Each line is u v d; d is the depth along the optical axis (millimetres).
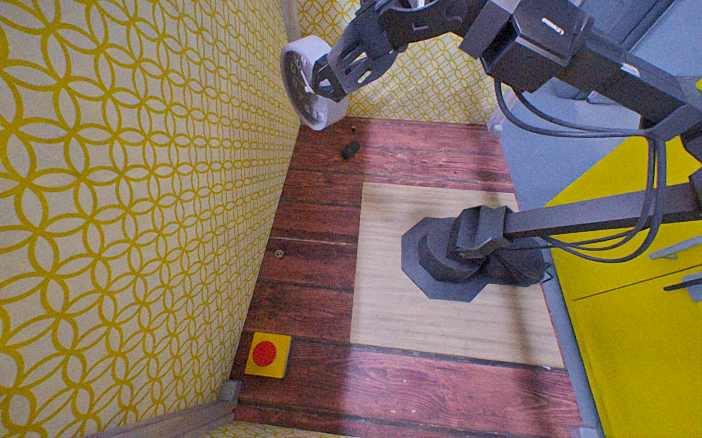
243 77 444
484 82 721
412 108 816
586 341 1098
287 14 605
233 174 438
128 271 250
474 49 223
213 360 424
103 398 236
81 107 197
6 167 159
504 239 404
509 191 700
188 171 324
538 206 1579
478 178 724
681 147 840
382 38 269
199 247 360
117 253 237
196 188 343
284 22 619
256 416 455
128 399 263
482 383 476
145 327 277
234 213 453
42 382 187
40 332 183
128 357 259
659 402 821
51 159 181
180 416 316
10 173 161
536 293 548
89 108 203
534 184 1666
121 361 251
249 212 514
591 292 1101
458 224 493
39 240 178
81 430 218
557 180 1680
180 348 338
